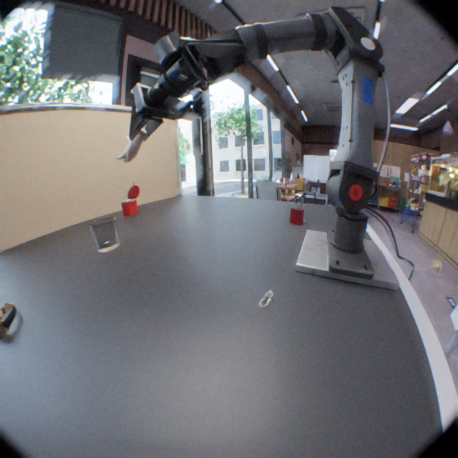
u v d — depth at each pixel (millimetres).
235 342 137
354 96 153
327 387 77
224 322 162
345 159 192
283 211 609
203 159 1838
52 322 127
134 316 165
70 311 153
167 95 235
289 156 4863
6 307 109
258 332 146
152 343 133
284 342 129
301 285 208
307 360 106
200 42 159
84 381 77
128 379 92
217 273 254
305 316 156
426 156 1460
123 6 459
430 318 529
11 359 56
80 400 60
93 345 116
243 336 143
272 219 514
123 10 502
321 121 5235
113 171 747
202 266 275
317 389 78
